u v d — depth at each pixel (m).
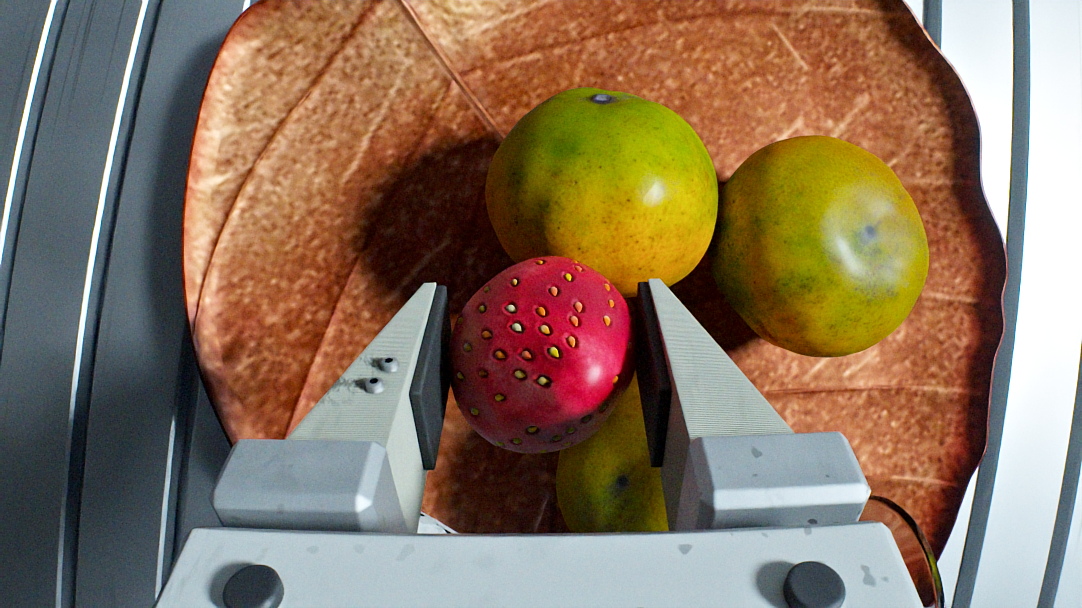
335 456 0.083
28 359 0.269
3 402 0.268
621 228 0.190
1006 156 0.275
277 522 0.079
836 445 0.081
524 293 0.116
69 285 0.270
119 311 0.270
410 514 0.103
